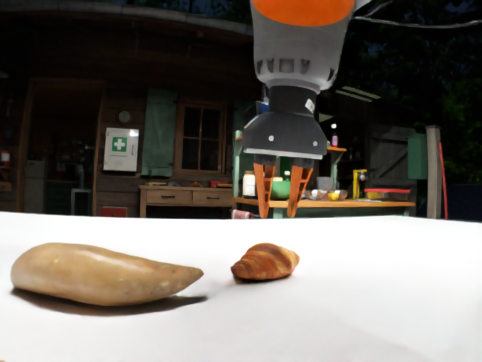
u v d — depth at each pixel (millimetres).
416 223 928
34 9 1653
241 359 152
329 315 216
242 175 3146
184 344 166
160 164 2806
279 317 215
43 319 165
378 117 4110
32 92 2453
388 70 9817
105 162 2549
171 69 2956
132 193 2794
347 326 193
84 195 4825
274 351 162
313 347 165
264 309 232
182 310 222
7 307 167
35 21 1998
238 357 154
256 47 285
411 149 2040
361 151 5104
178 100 2983
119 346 153
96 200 2655
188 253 443
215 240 575
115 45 2722
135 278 207
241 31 2312
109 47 2698
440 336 155
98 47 2653
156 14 2020
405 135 4034
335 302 245
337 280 313
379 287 279
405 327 179
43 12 1747
